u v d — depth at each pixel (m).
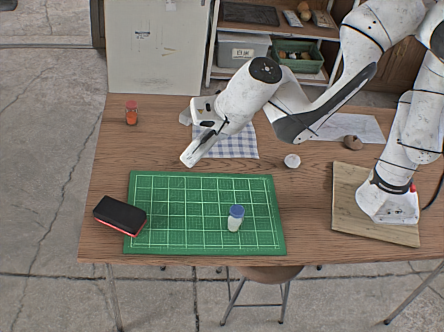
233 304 1.626
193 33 2.340
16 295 1.691
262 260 1.167
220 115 0.904
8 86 2.632
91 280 1.796
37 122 2.430
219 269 1.872
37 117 2.459
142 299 1.768
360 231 1.257
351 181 1.398
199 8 2.229
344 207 1.316
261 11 2.720
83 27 3.224
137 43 2.360
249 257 1.169
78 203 2.071
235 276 1.900
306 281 1.920
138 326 1.682
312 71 2.948
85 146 2.342
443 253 1.245
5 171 2.147
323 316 1.804
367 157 1.508
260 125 1.557
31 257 1.828
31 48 2.959
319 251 1.207
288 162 1.403
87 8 3.451
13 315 1.627
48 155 2.262
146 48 2.389
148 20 2.259
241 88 0.837
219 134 0.976
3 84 2.642
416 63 2.875
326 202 1.339
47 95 2.608
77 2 3.516
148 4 2.189
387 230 1.271
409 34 0.864
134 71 2.498
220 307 1.787
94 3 2.774
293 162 1.398
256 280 1.439
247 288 1.865
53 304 1.692
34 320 1.629
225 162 1.408
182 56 2.447
